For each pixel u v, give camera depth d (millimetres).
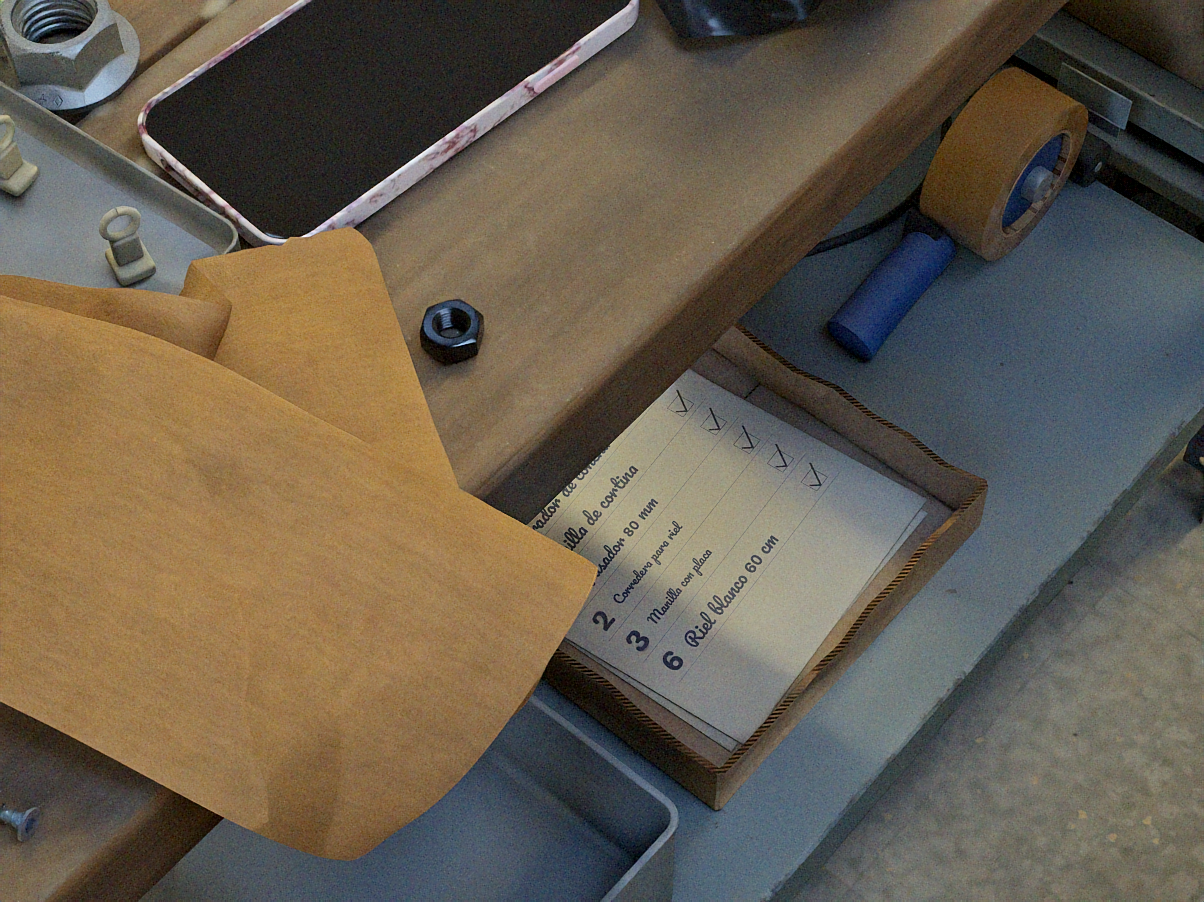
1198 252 1544
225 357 645
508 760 1338
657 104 710
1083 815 1562
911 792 1573
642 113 708
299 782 593
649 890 1243
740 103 710
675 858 1311
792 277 1538
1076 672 1621
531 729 1281
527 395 651
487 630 605
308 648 591
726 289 690
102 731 574
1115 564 1669
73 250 680
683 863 1309
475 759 615
